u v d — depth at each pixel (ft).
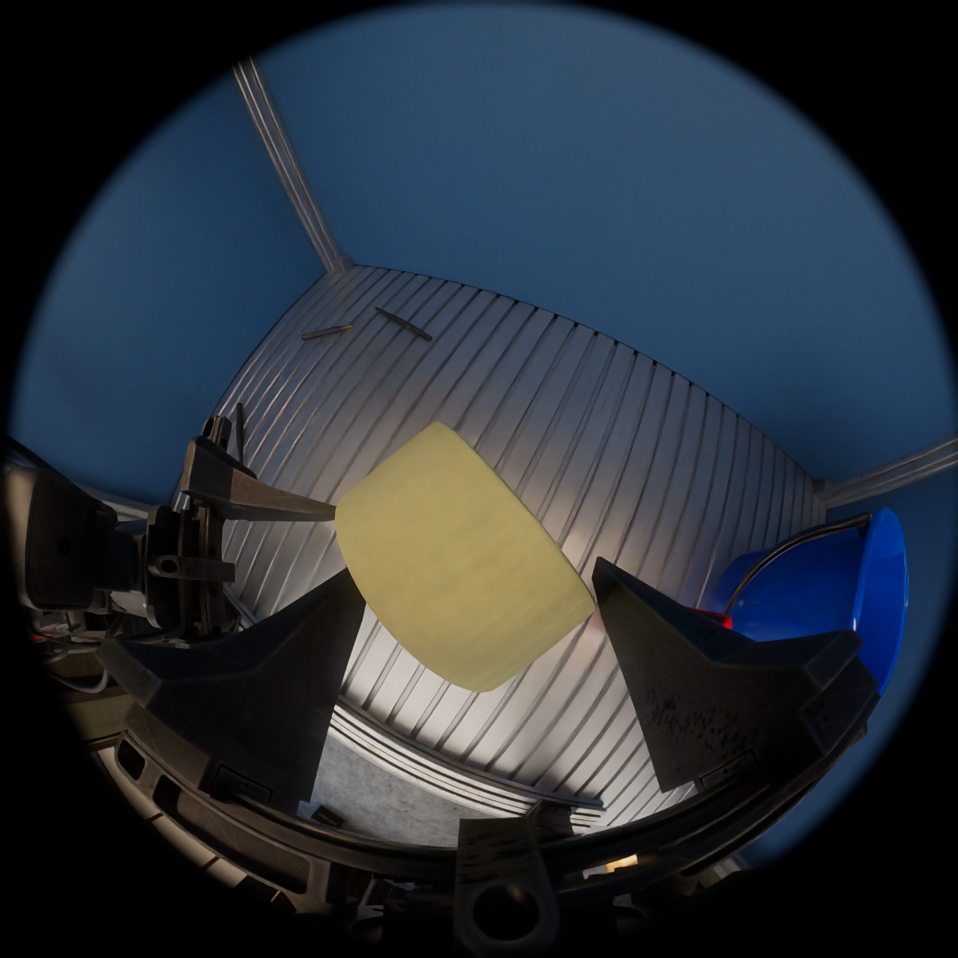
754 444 1.315
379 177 0.994
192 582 0.272
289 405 1.487
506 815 0.753
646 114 0.332
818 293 0.474
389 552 0.236
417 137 0.713
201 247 0.797
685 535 1.204
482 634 0.226
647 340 1.383
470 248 1.370
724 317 0.943
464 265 1.520
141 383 0.864
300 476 1.358
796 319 0.653
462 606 0.223
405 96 0.472
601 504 1.267
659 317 1.198
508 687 1.060
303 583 1.207
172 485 1.354
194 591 0.277
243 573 1.219
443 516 0.240
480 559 0.228
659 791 0.781
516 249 1.257
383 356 1.538
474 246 1.345
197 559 0.268
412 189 1.051
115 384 0.670
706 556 1.167
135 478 1.001
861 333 0.395
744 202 0.430
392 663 1.135
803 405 0.942
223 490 0.301
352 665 1.096
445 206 1.123
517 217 1.057
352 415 1.439
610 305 1.315
